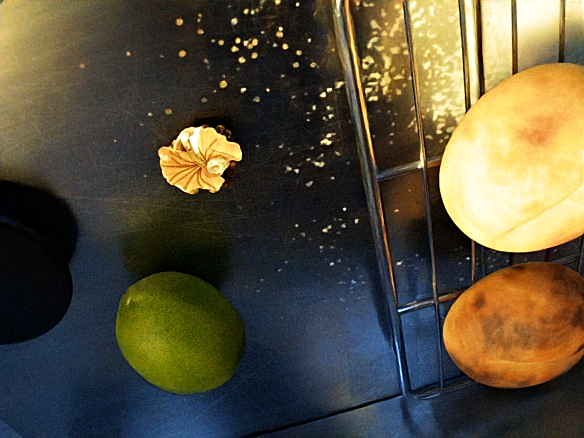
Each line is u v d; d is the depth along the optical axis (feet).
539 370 0.987
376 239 0.947
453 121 0.942
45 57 0.770
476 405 1.333
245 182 0.952
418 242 1.096
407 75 0.878
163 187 0.933
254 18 0.788
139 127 0.861
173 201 0.952
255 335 1.185
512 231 0.786
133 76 0.810
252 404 1.334
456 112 0.924
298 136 0.915
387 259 0.972
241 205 0.979
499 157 0.722
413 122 0.932
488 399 1.336
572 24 0.855
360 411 1.397
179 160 0.864
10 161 0.858
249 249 1.041
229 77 0.836
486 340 0.961
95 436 1.330
